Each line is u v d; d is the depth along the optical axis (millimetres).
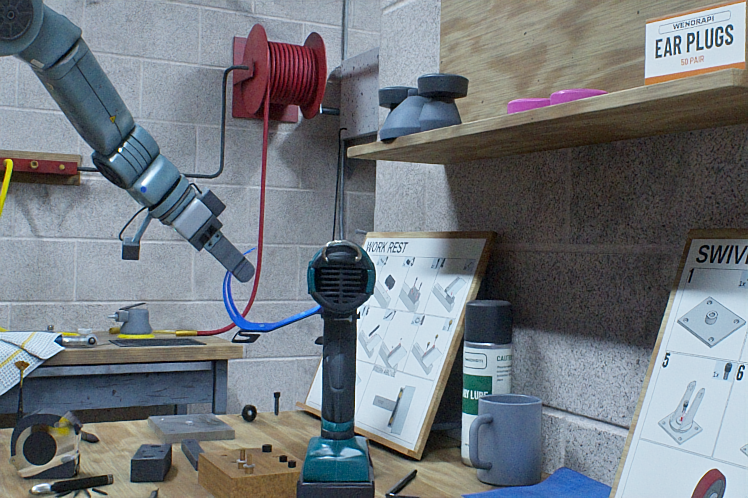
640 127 1038
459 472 1248
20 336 2695
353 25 3824
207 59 3531
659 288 1095
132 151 1277
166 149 3456
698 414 906
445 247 1469
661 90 850
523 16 1338
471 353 1280
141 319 3109
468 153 1361
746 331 897
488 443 1184
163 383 2883
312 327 3730
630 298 1139
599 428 1186
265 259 3638
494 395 1247
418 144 1265
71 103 1180
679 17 895
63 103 1195
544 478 1227
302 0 3717
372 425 1441
